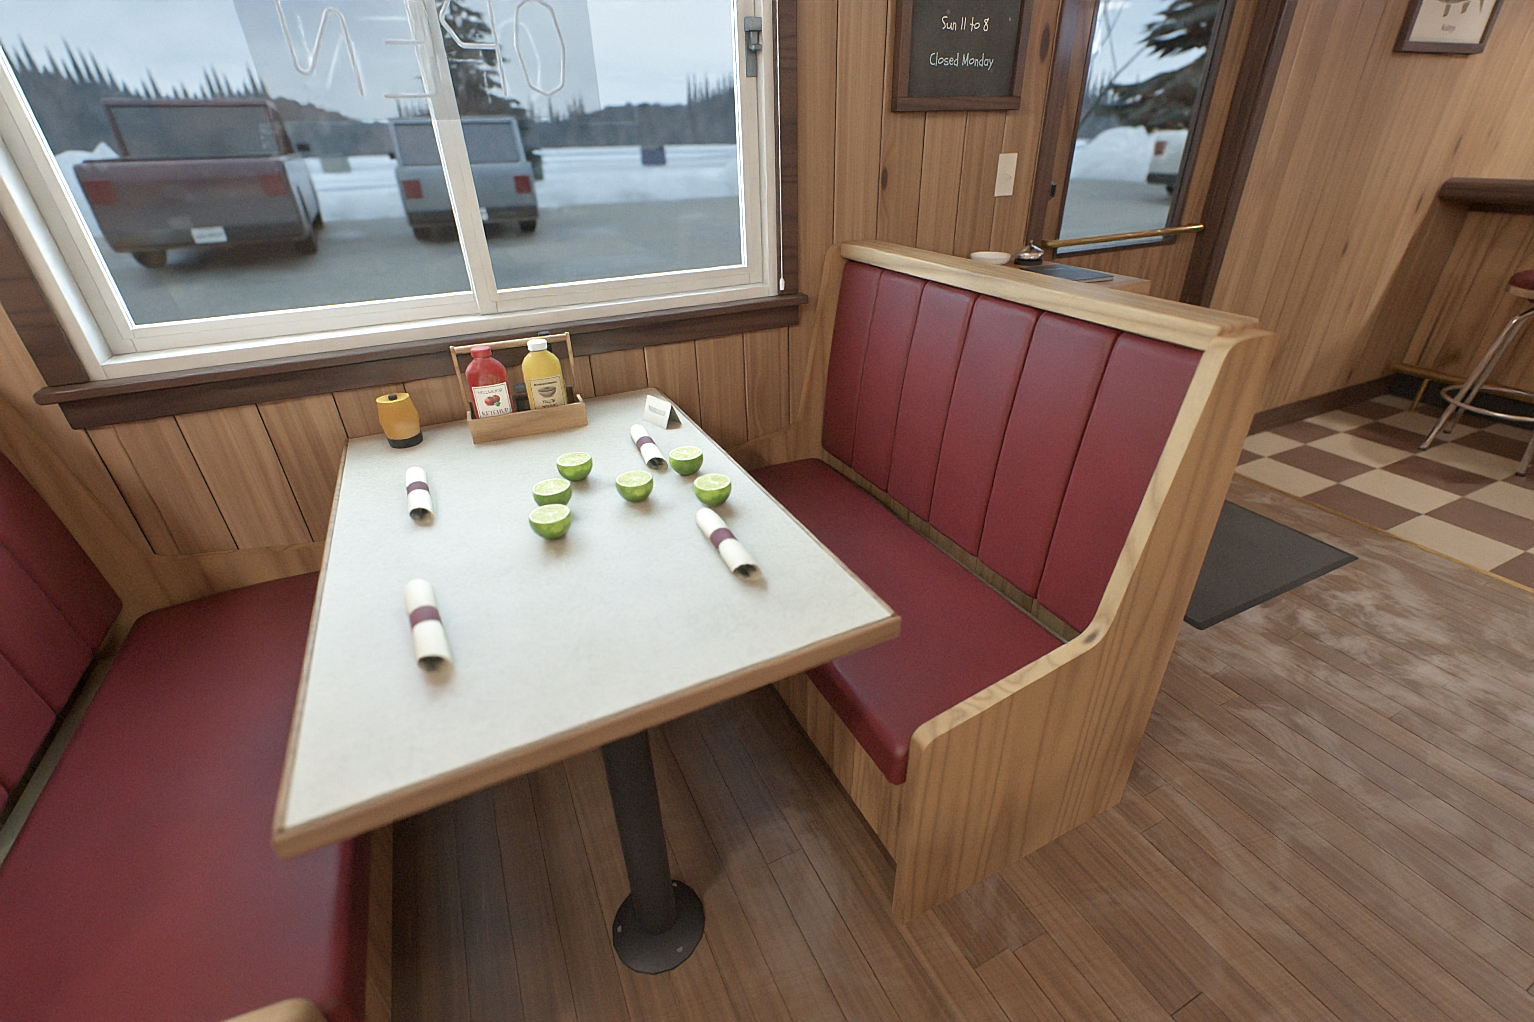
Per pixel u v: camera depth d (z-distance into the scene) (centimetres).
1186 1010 116.7
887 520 175.4
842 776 146.3
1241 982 120.4
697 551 108.1
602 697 80.4
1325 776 157.7
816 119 171.0
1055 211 226.6
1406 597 216.0
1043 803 134.9
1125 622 117.7
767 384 197.9
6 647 111.0
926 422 162.0
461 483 131.3
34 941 86.2
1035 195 209.5
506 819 152.3
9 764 104.1
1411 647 195.5
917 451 166.7
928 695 120.3
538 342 146.2
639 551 108.5
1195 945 126.0
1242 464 302.4
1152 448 111.6
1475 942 125.4
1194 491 109.1
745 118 166.4
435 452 144.7
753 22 155.3
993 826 129.4
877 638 91.9
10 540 119.7
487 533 114.5
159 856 95.8
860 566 155.9
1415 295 343.2
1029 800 131.5
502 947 128.2
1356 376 352.2
